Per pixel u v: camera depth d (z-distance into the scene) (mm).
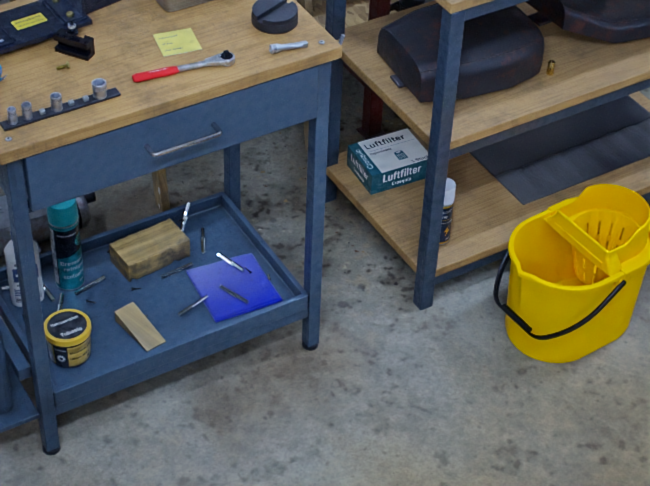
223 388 3337
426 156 3685
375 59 3435
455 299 3574
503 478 3173
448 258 3503
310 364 3400
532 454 3224
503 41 3304
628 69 3439
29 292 2859
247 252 3451
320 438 3238
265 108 2874
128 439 3218
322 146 3039
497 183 3714
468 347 3456
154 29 2896
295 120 2937
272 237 3717
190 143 2777
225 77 2787
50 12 2882
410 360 3420
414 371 3394
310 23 2930
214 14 2942
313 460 3192
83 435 3222
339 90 3596
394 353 3434
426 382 3371
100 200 3799
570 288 3242
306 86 2896
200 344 3218
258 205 3805
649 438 3269
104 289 3344
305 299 3312
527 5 3624
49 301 3310
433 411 3307
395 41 3316
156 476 3146
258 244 3447
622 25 3472
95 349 3206
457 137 3228
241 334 3273
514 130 3316
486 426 3279
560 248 3536
